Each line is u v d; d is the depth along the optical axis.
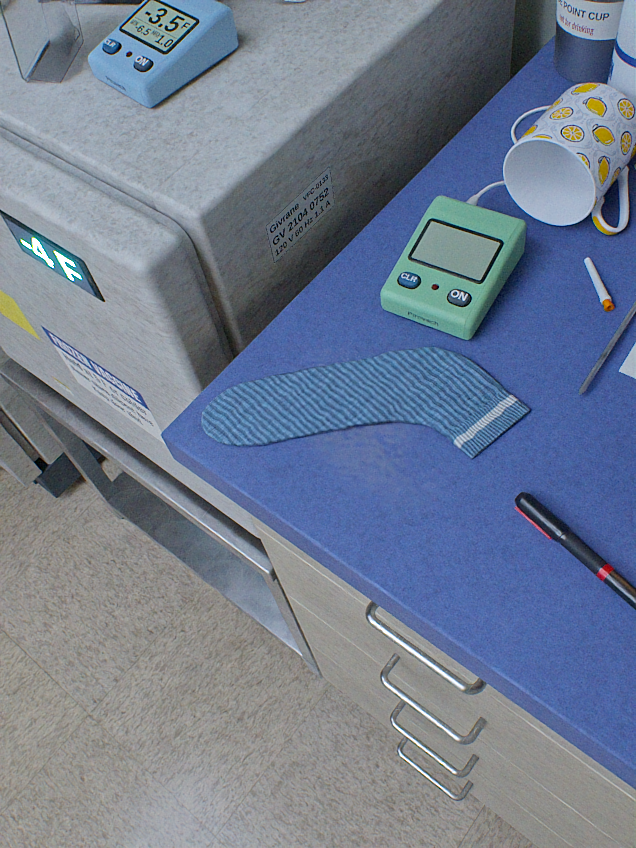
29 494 1.660
